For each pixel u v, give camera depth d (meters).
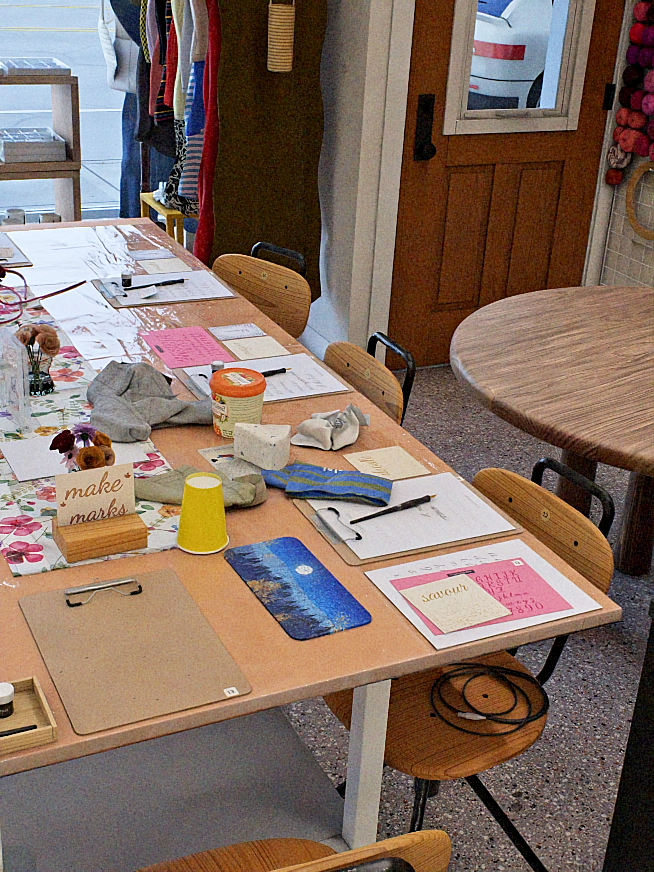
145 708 1.572
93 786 2.145
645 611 3.272
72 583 1.843
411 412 4.428
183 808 2.107
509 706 2.161
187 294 3.136
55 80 5.259
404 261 4.593
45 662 1.651
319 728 2.737
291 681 1.648
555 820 2.511
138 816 2.083
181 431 2.371
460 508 2.129
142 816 2.084
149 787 2.150
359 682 1.684
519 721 2.115
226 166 4.300
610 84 4.675
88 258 3.395
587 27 4.513
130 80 5.300
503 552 2.001
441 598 1.853
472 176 4.576
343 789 2.337
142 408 2.364
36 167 5.376
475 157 4.543
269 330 2.937
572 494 3.040
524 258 4.845
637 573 3.436
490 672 2.237
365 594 1.862
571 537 2.112
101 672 1.637
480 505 2.144
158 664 1.661
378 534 2.026
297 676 1.659
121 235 3.630
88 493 1.925
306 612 1.799
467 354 2.889
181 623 1.755
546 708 2.154
